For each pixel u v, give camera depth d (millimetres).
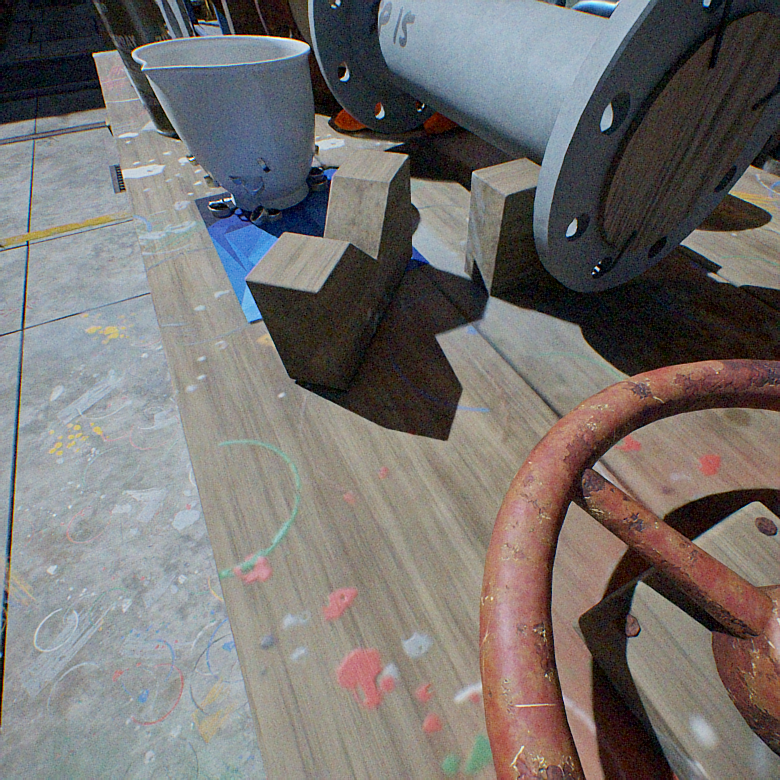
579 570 198
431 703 167
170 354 292
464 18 297
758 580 167
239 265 353
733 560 172
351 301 240
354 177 265
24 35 4154
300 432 249
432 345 294
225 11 707
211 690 802
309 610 189
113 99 626
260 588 195
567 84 237
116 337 1417
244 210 411
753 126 238
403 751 158
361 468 234
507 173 275
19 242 1793
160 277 347
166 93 313
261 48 381
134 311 1502
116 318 1477
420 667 175
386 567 200
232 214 406
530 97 258
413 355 288
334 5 392
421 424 252
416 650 179
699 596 139
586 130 189
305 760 157
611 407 157
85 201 2015
